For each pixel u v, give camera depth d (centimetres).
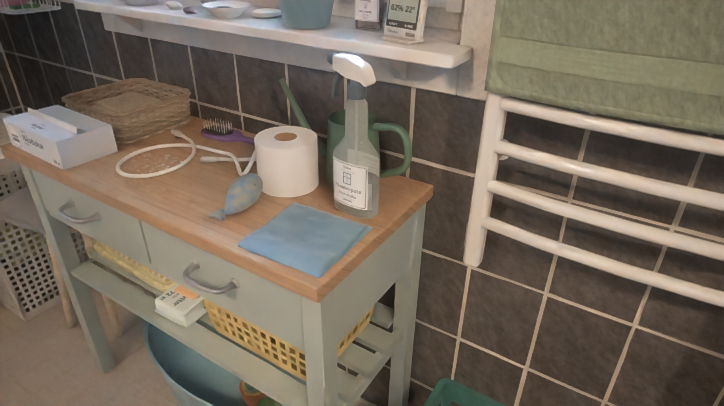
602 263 72.2
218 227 80.5
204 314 112.4
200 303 110.1
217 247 76.6
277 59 102.0
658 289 79.5
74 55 146.6
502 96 71.8
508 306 97.6
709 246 63.6
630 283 81.7
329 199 89.1
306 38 85.3
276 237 77.4
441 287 105.2
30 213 134.2
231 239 77.5
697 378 82.3
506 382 106.5
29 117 106.9
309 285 67.9
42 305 167.9
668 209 73.6
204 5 99.5
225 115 120.3
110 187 92.2
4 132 154.8
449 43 80.0
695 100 56.6
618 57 59.1
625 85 60.0
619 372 90.1
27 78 169.4
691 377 82.8
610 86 61.0
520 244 90.1
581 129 75.7
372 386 134.4
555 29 62.1
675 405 86.6
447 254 100.5
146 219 85.5
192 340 105.4
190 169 99.3
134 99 121.0
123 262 126.3
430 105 88.2
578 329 91.0
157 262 95.9
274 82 106.7
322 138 105.9
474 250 86.1
